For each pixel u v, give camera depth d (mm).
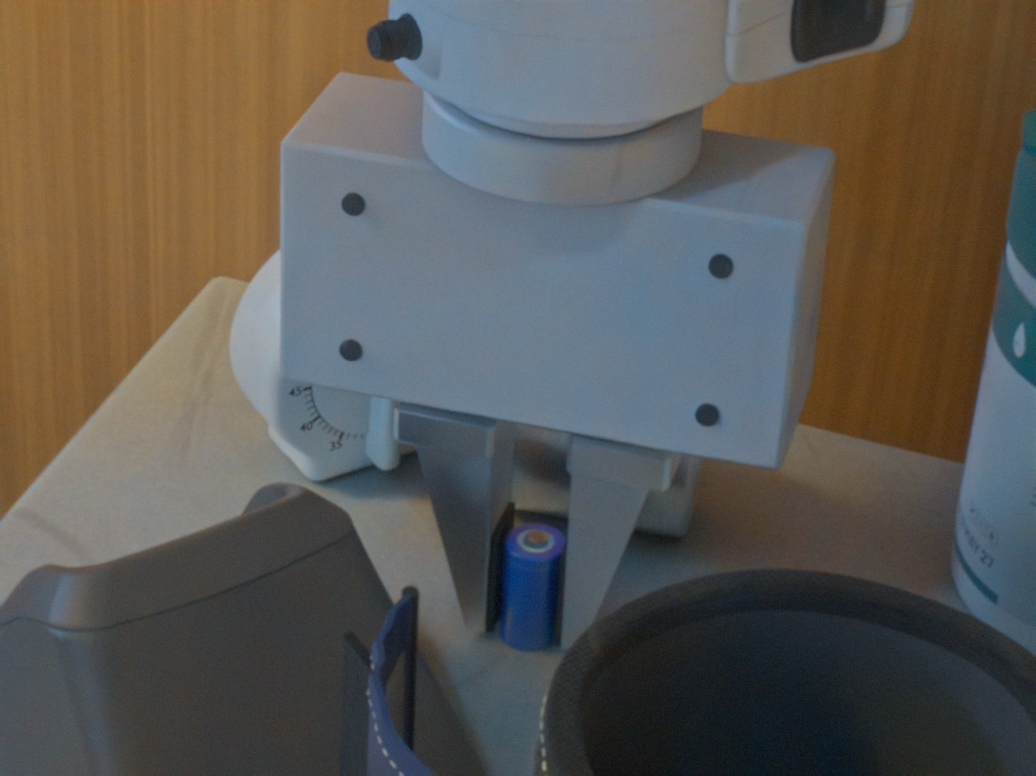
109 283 996
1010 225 688
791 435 664
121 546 758
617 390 661
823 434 808
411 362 678
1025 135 678
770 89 867
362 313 678
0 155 986
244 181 954
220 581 641
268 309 763
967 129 849
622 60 609
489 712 698
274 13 918
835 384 910
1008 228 692
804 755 562
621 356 657
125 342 1007
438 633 726
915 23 839
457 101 624
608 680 530
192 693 632
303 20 915
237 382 785
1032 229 672
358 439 781
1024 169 684
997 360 701
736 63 627
